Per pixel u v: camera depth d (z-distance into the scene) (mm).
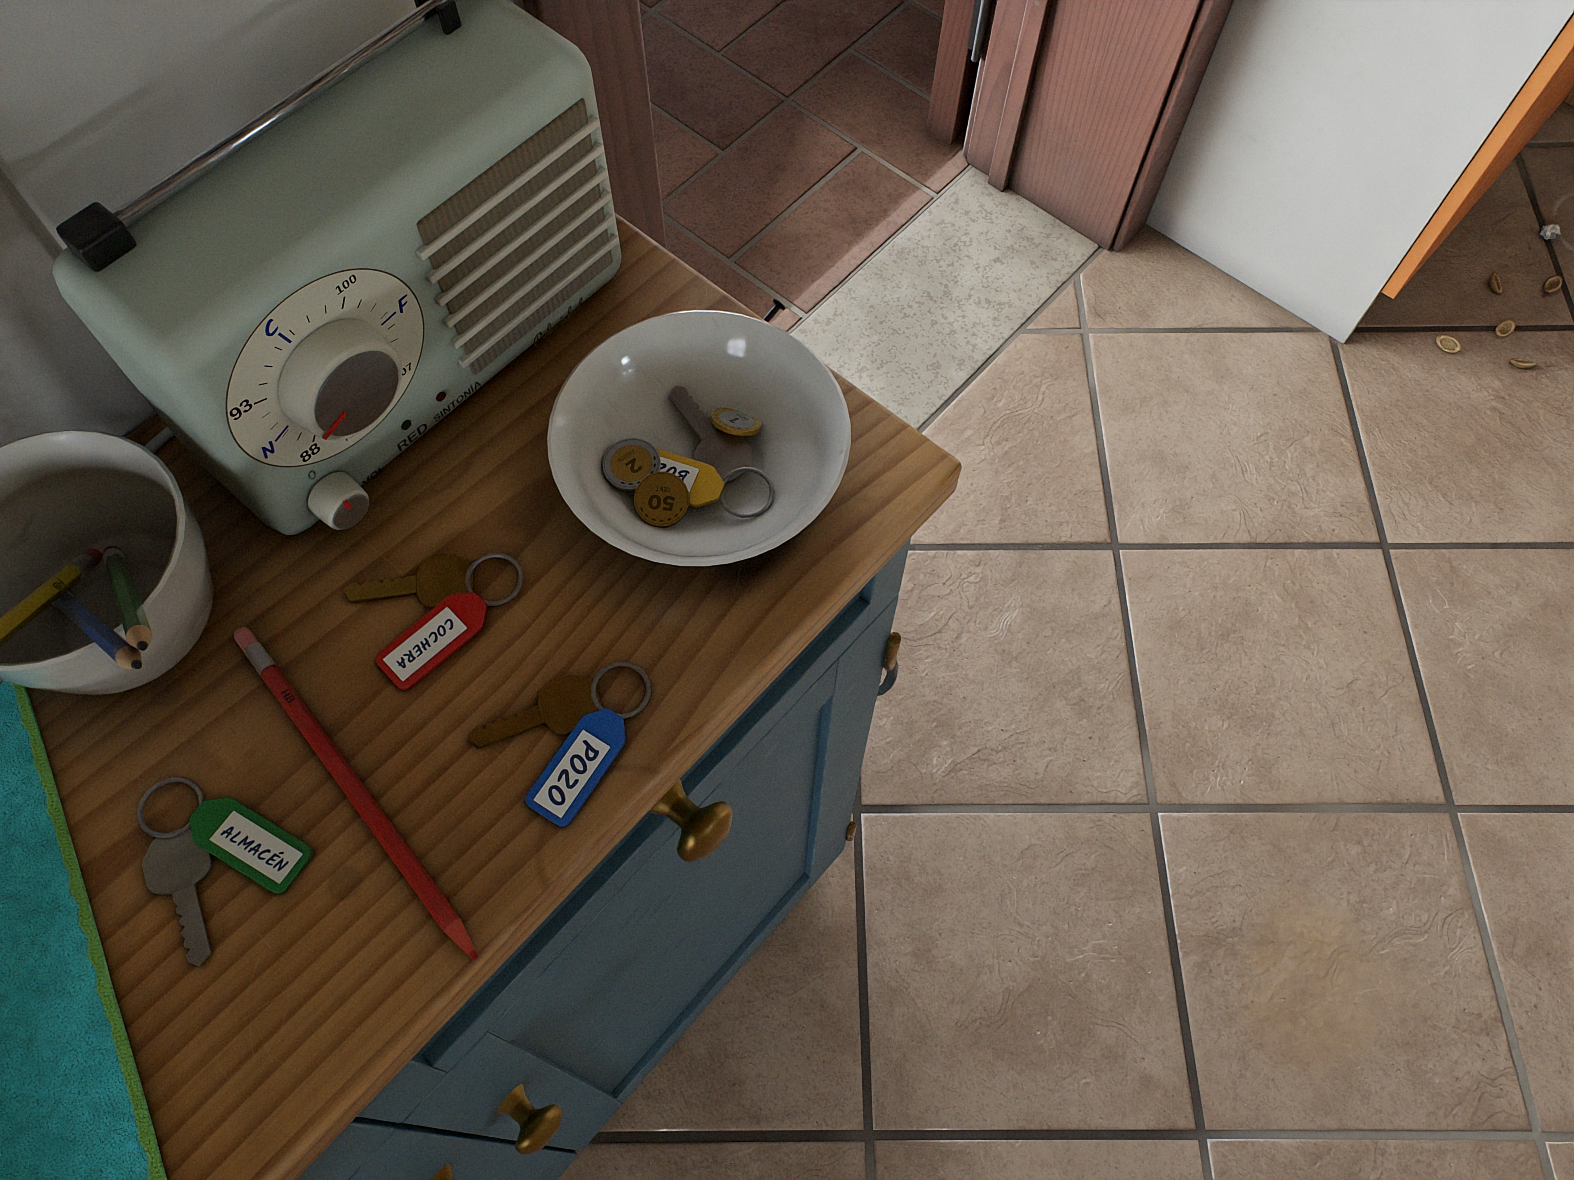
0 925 461
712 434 544
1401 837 1342
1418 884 1319
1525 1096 1230
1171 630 1449
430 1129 649
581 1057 879
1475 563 1489
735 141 1793
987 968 1279
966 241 1709
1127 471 1545
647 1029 1035
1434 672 1427
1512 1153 1206
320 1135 435
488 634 516
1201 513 1519
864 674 769
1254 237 1610
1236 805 1358
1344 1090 1230
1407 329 1645
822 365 532
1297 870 1325
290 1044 444
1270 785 1367
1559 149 1784
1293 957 1286
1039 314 1656
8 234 462
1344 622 1454
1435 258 1696
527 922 469
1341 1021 1258
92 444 479
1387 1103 1225
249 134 446
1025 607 1462
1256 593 1471
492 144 467
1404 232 1456
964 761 1378
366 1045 444
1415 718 1402
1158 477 1542
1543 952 1289
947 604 1463
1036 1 1477
